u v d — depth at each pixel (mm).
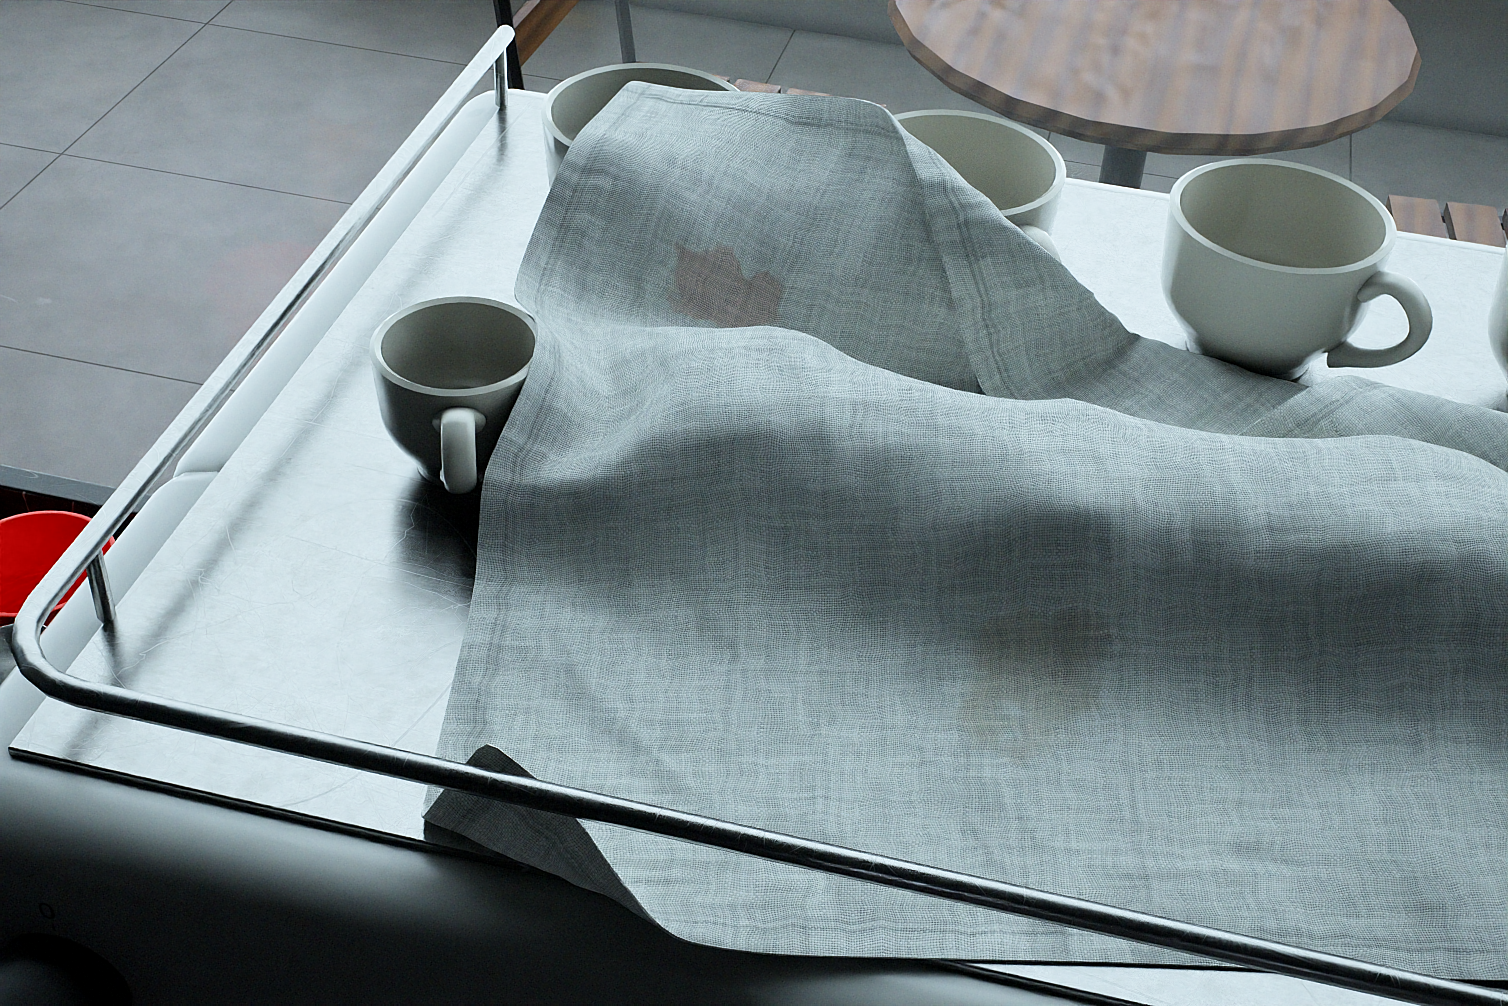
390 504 659
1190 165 3792
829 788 565
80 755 562
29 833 550
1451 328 780
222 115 3757
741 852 507
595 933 528
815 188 734
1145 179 3739
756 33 4160
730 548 620
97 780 559
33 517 1149
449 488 629
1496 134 3953
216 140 3679
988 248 696
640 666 601
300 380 713
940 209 694
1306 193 753
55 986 552
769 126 747
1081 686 597
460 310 671
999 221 694
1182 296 723
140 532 650
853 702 593
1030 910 494
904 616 610
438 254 786
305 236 3425
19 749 563
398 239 794
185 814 551
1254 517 597
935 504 606
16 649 548
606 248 724
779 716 587
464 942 529
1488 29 3825
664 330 679
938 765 574
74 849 548
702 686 596
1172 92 2389
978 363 718
